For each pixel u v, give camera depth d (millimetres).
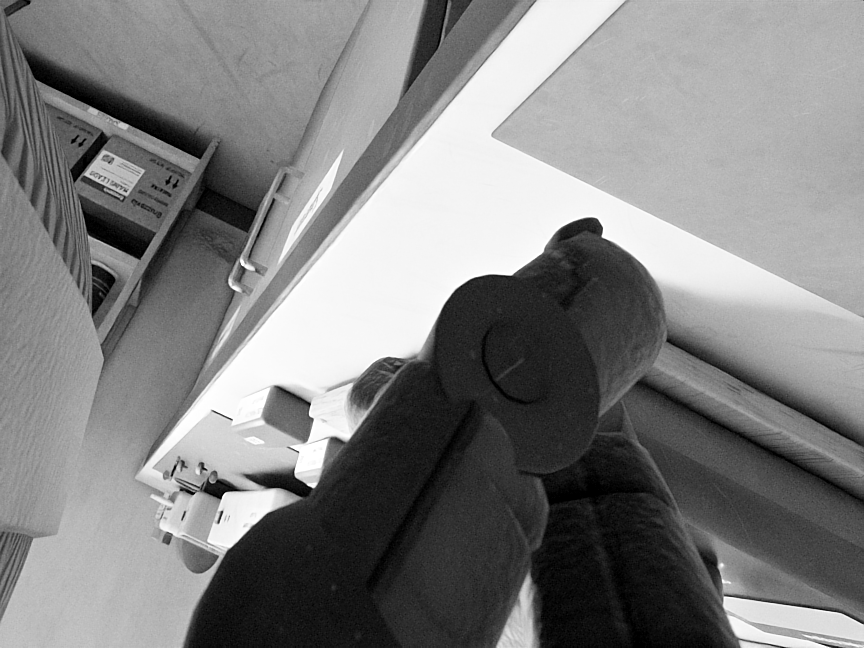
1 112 61
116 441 1538
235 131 1850
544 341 53
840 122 118
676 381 184
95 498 1441
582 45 127
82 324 80
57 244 77
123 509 1445
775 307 169
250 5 1432
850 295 152
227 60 1613
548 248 68
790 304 166
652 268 175
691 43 117
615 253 61
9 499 62
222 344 696
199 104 1811
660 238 165
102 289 1536
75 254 85
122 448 1531
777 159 130
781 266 153
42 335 66
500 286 57
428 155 174
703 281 172
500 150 162
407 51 327
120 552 1387
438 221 197
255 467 687
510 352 52
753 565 174
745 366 195
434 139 168
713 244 156
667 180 146
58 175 82
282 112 1695
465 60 149
